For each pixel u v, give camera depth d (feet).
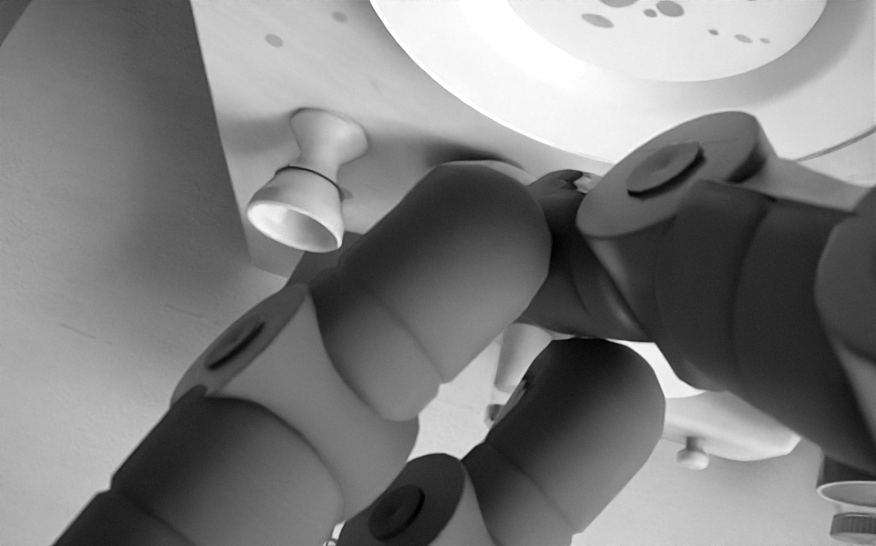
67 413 1.908
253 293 2.093
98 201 2.127
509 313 0.224
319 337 0.202
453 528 0.217
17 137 2.164
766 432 1.614
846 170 0.986
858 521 1.686
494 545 0.226
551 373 0.249
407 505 0.234
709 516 2.029
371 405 0.206
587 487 0.233
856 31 0.705
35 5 2.341
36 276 2.024
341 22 1.024
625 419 0.237
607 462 0.235
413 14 0.886
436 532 0.215
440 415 2.041
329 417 0.199
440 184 0.222
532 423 0.238
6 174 2.118
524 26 0.901
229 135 1.417
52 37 2.303
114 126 2.217
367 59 1.087
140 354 1.991
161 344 2.009
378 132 1.266
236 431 0.182
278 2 1.017
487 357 2.114
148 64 2.307
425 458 0.253
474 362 2.104
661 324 0.210
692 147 0.206
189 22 2.380
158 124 2.237
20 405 1.895
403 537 0.223
